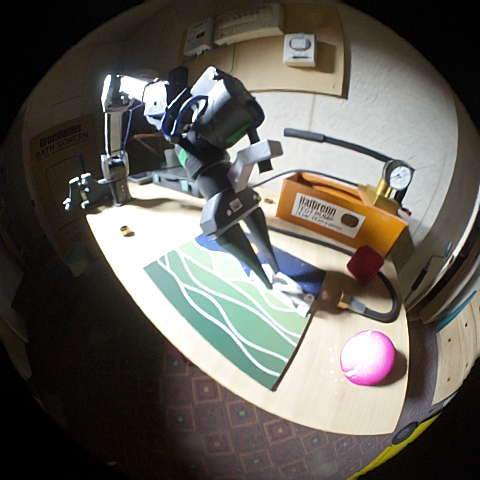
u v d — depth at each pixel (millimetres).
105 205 428
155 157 997
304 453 248
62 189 822
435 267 399
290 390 114
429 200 285
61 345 458
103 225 326
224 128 117
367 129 326
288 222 399
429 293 958
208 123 115
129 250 263
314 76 301
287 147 518
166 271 229
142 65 541
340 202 295
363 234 295
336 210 308
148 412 400
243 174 151
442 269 386
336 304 194
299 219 374
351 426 62
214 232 150
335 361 135
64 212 914
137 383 518
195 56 389
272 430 405
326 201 313
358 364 95
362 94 263
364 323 173
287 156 537
